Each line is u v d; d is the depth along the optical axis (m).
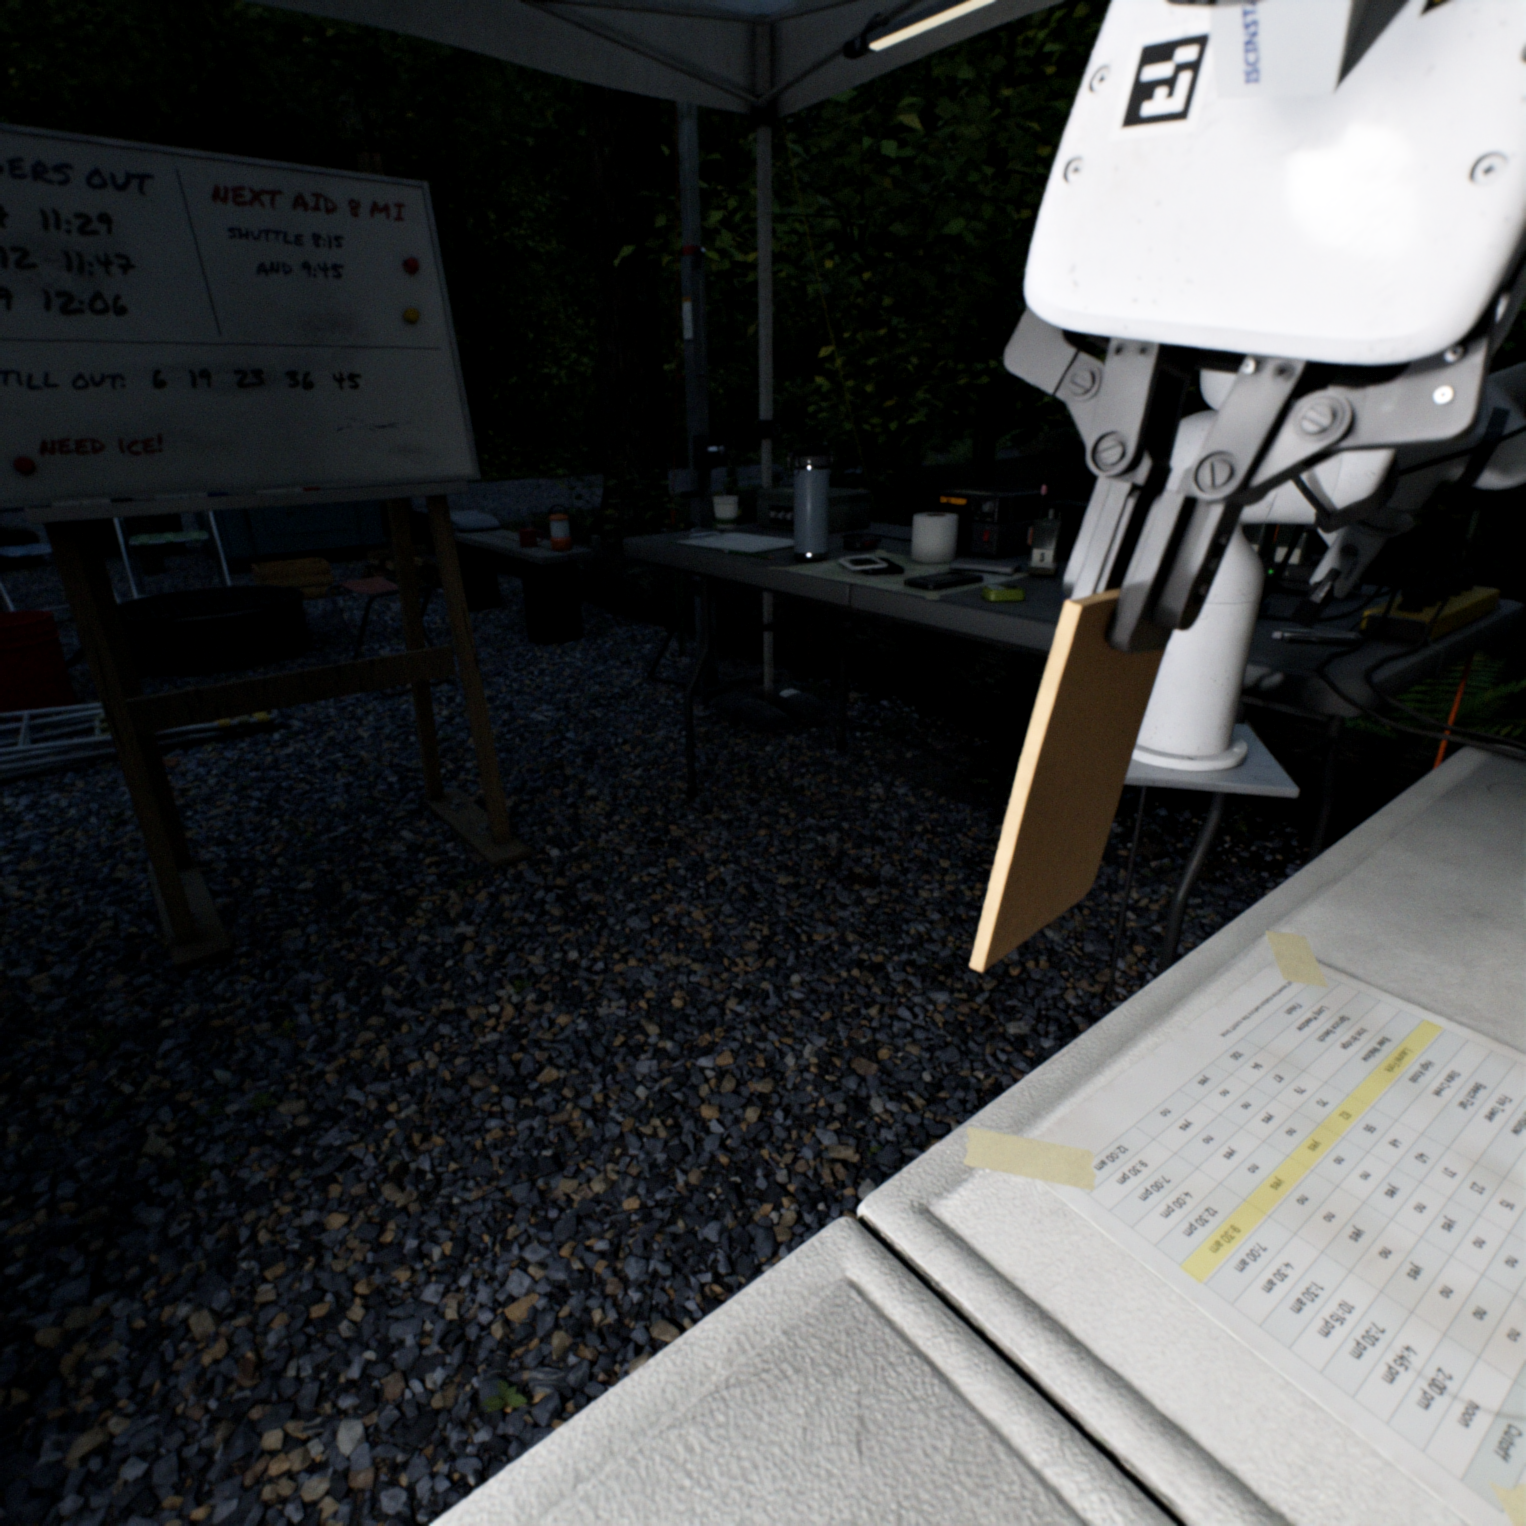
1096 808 0.273
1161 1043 0.483
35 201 1.525
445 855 2.263
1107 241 0.203
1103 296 0.207
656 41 2.316
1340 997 0.516
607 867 2.191
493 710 3.352
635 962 1.813
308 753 2.964
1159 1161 0.406
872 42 2.085
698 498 3.235
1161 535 0.210
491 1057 1.559
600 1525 0.278
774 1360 0.325
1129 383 0.212
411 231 1.898
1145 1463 0.293
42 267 1.544
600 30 2.150
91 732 3.184
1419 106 0.162
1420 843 0.696
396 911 2.017
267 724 3.166
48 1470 0.949
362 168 1.850
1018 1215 0.382
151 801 1.784
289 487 1.829
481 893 2.081
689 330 3.031
